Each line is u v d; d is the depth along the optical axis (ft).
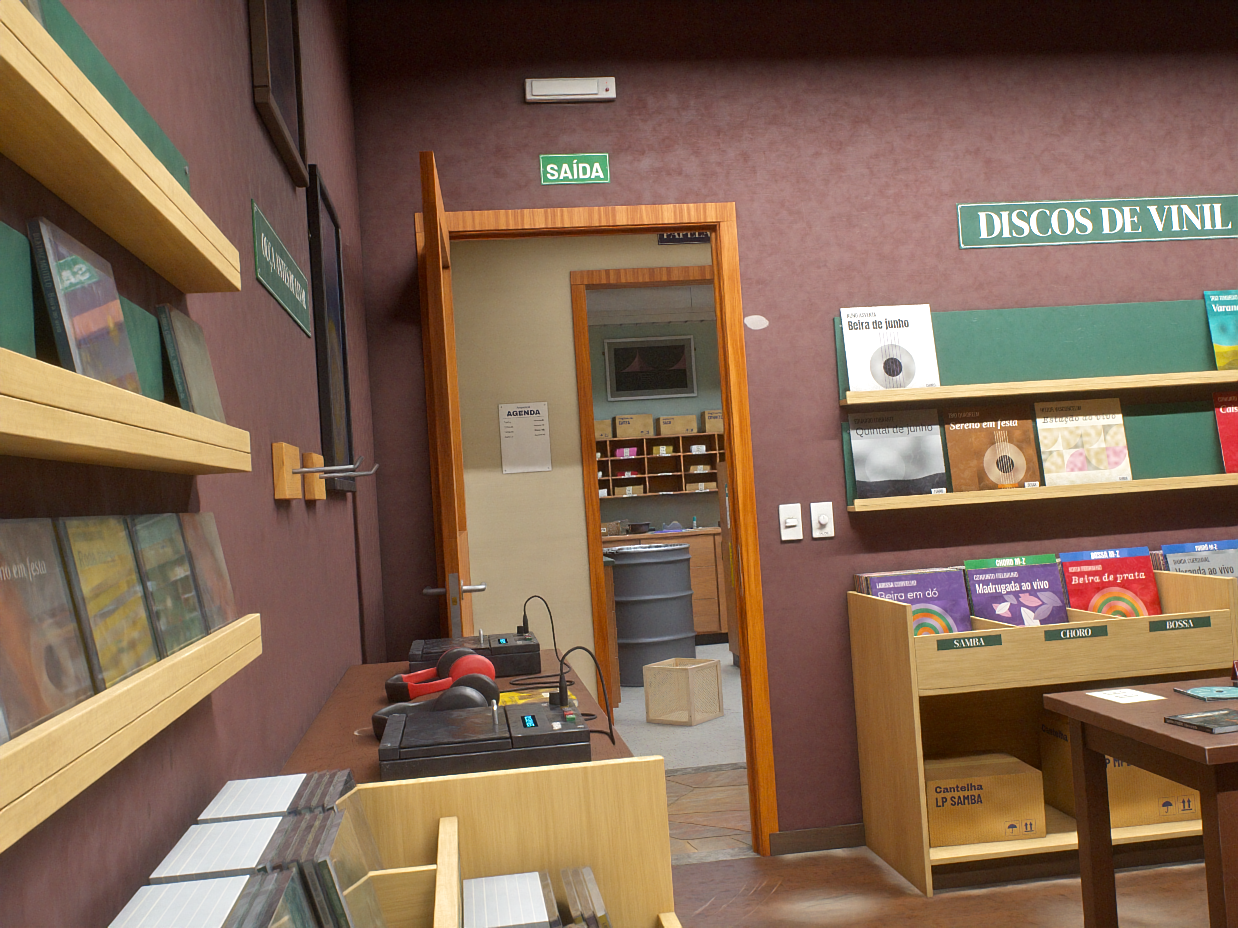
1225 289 13.985
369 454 11.890
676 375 32.559
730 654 28.676
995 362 13.532
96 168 2.457
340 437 8.505
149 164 2.758
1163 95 13.970
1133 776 12.050
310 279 7.593
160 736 3.236
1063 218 13.736
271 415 5.590
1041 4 13.807
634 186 13.091
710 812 14.927
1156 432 13.762
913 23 13.590
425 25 12.850
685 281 17.295
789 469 13.207
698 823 14.444
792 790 13.080
